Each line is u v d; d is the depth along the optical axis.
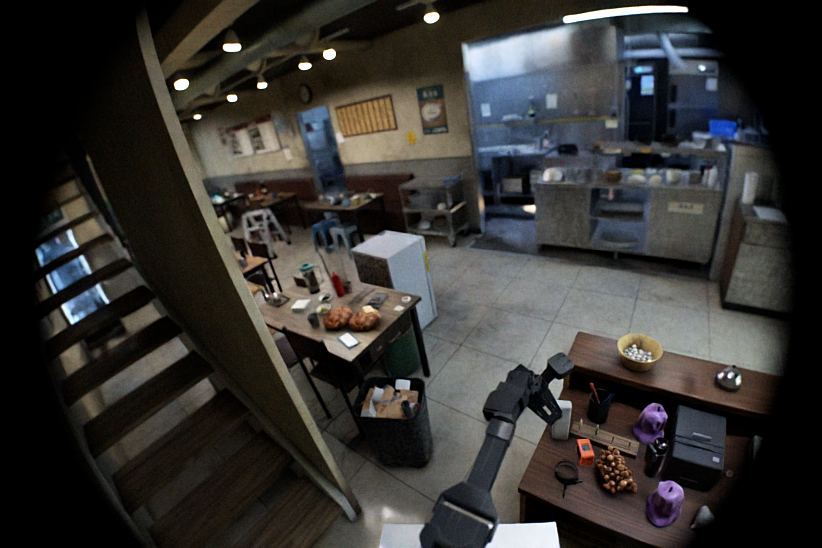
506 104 5.532
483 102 5.747
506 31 3.369
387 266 2.667
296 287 2.790
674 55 4.024
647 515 0.762
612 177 3.229
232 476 1.690
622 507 0.799
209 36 1.708
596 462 0.892
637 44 5.817
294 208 6.714
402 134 4.834
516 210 5.431
